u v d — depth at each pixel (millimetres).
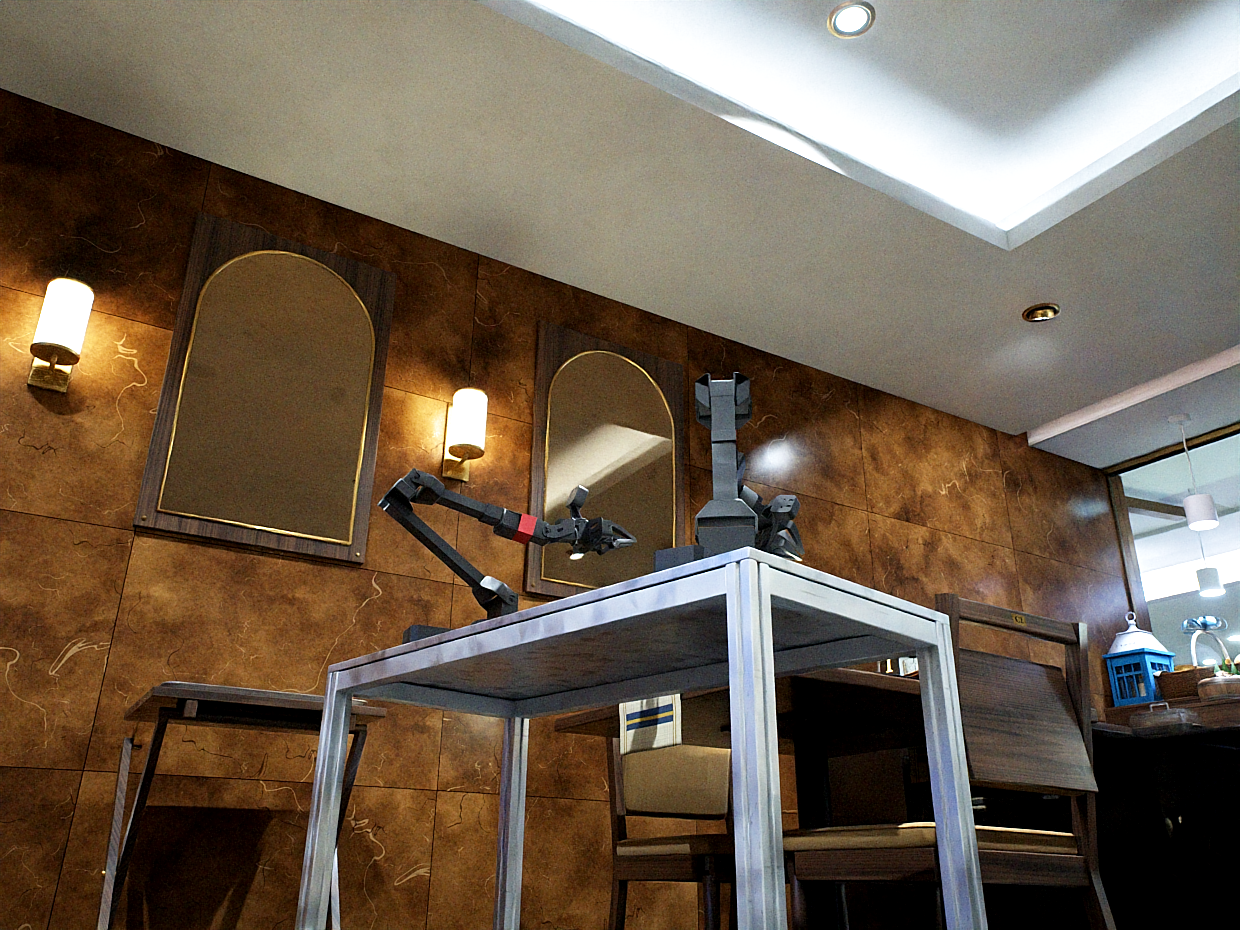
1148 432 4803
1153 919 3642
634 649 1764
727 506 1650
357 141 3043
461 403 3194
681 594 1344
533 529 2105
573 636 1515
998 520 4639
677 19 2906
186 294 2935
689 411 3855
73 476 2638
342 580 2922
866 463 4291
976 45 2987
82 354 2750
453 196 3277
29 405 2639
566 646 1749
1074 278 3672
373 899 2686
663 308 3890
